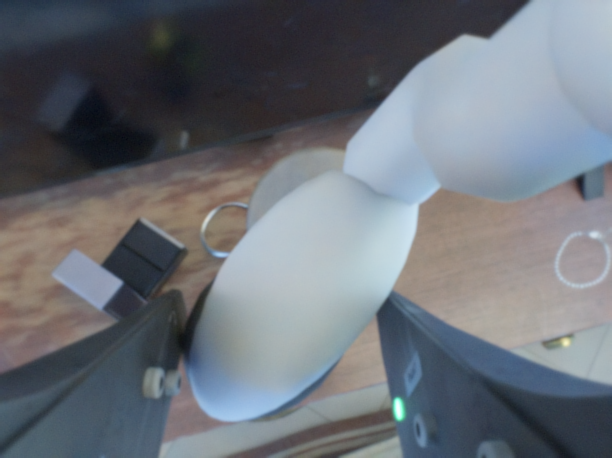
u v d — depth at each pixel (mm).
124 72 355
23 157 420
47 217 563
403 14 372
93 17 305
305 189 121
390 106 96
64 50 323
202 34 340
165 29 327
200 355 128
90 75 350
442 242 542
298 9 340
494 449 69
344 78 429
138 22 317
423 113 55
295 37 366
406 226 112
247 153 577
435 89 51
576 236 539
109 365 88
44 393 68
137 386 104
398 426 128
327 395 502
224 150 579
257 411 128
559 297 522
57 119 385
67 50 324
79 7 295
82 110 382
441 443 97
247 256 122
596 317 516
